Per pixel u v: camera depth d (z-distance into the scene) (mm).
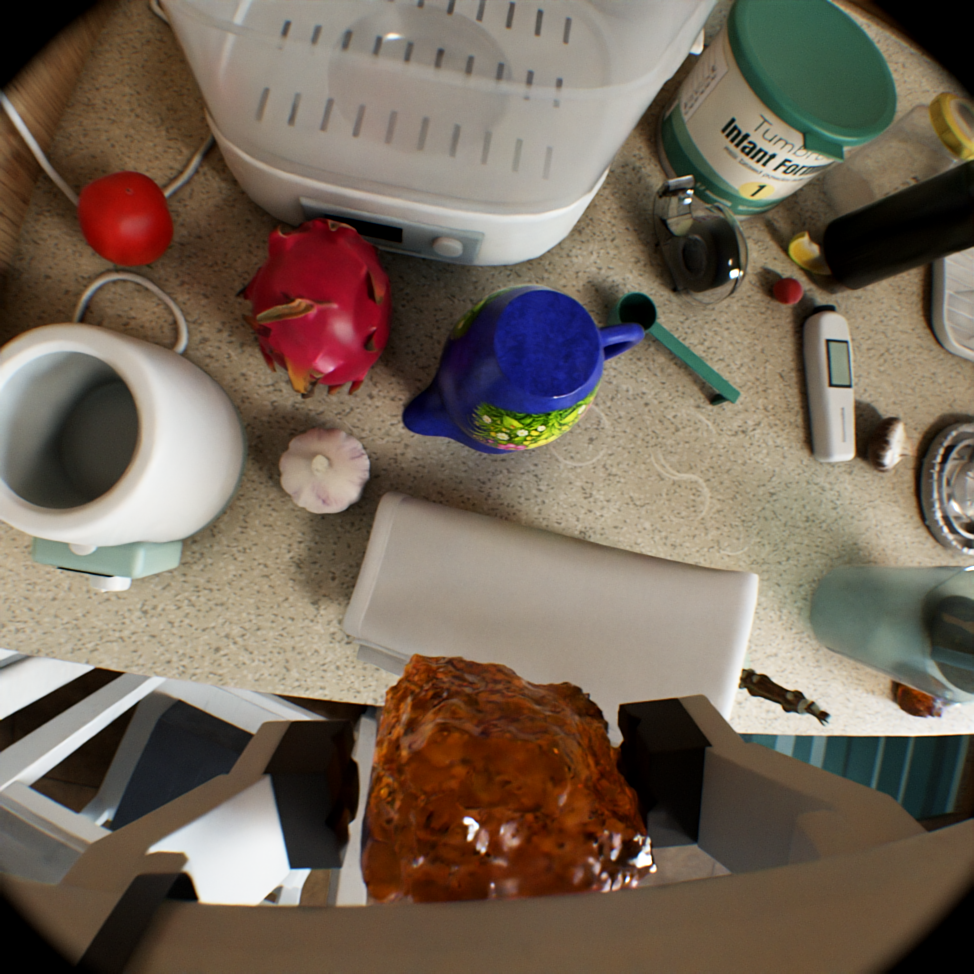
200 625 375
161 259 376
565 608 313
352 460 358
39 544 289
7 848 455
